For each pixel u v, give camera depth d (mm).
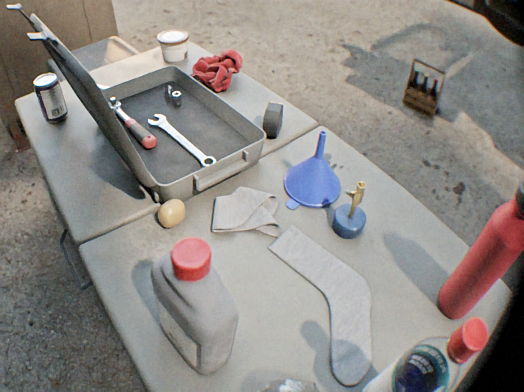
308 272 517
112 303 559
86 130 927
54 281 1478
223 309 349
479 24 2547
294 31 2820
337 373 380
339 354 398
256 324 479
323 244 551
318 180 605
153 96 933
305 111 2003
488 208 1143
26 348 1253
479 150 1414
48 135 942
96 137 898
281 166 710
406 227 520
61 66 762
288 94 2159
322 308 467
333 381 376
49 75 949
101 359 1181
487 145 1416
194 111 854
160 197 678
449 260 438
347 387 361
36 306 1395
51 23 1891
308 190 614
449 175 1375
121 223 690
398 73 2119
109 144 868
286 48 2610
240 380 420
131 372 1124
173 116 854
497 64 1959
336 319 442
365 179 629
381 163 1572
